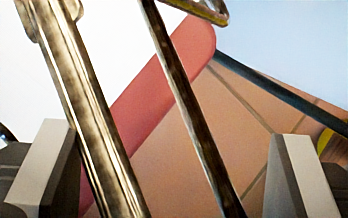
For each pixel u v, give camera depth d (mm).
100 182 136
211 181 149
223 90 1608
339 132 911
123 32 608
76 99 142
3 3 555
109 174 136
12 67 568
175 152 1575
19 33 565
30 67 575
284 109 1702
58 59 146
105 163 137
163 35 176
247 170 1680
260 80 1001
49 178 122
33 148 132
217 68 1589
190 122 159
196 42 996
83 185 951
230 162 1652
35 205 113
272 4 1271
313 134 1757
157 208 1578
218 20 244
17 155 138
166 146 1562
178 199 1601
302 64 1233
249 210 1704
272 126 1693
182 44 986
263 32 1299
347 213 127
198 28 994
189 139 1587
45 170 124
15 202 113
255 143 1678
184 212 1615
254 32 1324
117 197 134
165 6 623
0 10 555
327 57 1166
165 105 990
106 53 604
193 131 157
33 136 586
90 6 590
